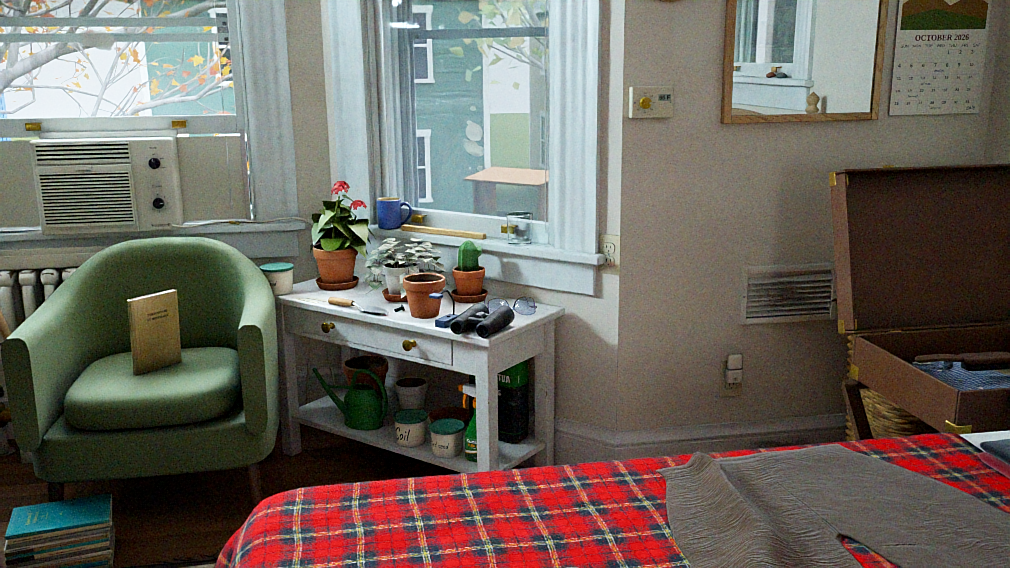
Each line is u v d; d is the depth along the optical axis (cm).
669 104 250.7
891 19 258.5
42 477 244.5
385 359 314.3
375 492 151.0
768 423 281.9
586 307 271.4
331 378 336.6
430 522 141.2
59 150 295.6
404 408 301.0
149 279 282.1
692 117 255.5
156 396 243.9
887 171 228.4
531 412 290.7
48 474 243.6
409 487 152.6
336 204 292.8
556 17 255.6
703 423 278.7
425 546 134.3
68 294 268.9
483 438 254.4
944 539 134.1
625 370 270.2
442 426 270.3
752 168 262.0
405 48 310.6
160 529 259.0
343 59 304.3
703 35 250.6
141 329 260.2
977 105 268.2
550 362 274.6
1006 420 189.9
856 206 232.3
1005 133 264.2
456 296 278.4
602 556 131.1
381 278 310.6
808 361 279.7
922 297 234.7
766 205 265.4
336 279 295.0
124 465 245.1
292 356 298.9
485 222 290.4
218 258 283.0
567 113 260.0
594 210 260.8
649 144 255.2
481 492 150.6
